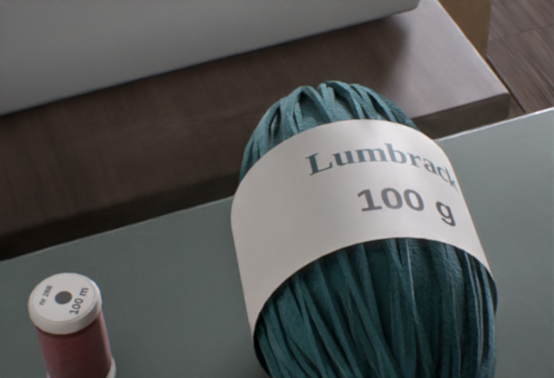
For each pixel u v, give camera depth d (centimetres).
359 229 39.0
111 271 49.3
